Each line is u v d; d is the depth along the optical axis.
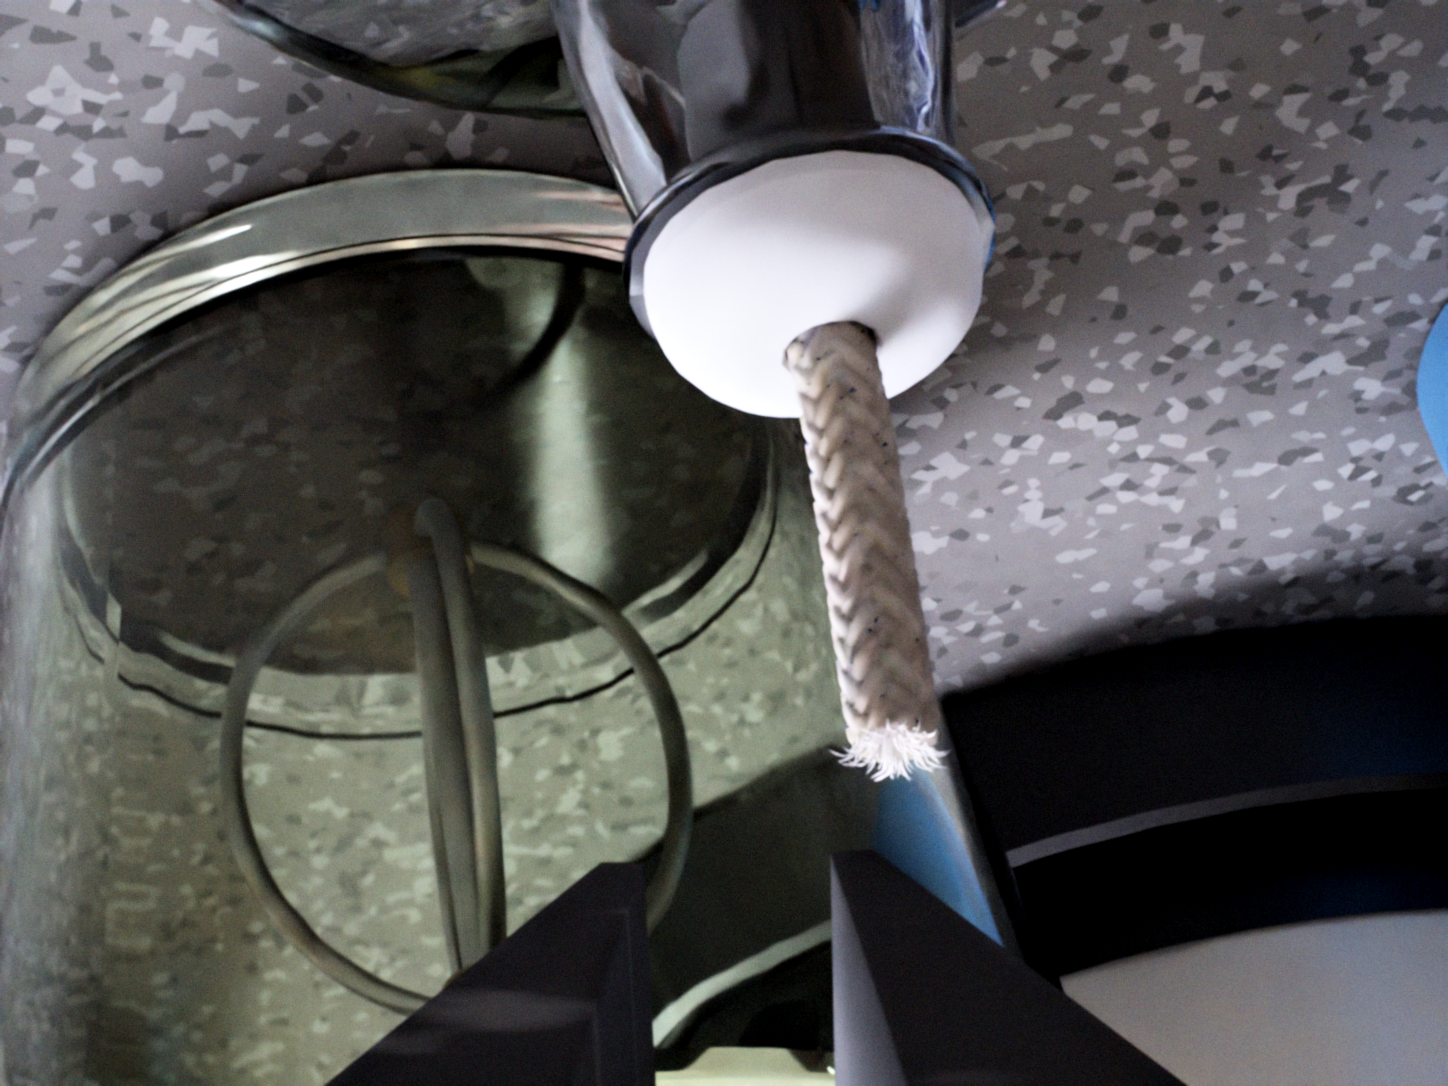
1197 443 0.438
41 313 0.389
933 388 0.422
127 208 0.378
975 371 0.421
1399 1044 0.454
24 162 0.371
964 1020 0.130
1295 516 0.453
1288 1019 0.455
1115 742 0.463
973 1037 0.129
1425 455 0.447
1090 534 0.449
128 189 0.376
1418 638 0.471
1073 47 0.381
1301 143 0.399
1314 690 0.465
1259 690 0.465
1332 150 0.401
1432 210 0.411
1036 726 0.466
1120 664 0.468
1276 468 0.445
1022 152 0.393
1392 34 0.387
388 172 0.380
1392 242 0.415
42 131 0.368
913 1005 0.131
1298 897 0.463
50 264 0.383
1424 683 0.468
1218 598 0.465
